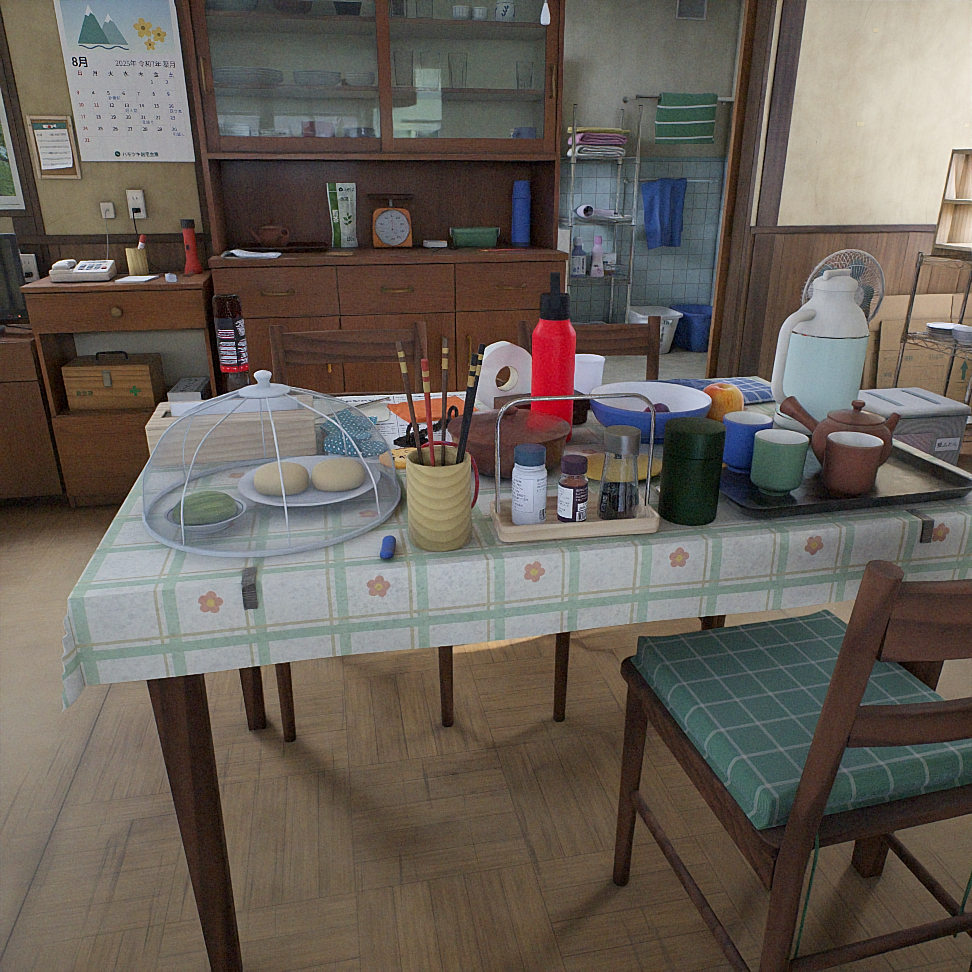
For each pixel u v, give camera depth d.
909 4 3.288
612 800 1.583
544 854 1.457
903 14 3.298
